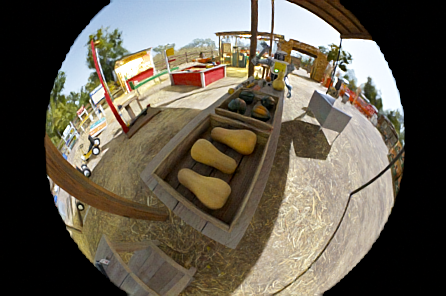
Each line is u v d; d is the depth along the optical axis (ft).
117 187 2.984
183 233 2.329
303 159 4.035
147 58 14.476
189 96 8.262
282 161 4.055
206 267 1.531
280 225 2.409
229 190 1.020
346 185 2.628
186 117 6.183
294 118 6.109
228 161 1.288
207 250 1.992
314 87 13.501
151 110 6.857
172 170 1.435
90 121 9.603
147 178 1.351
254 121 1.736
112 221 1.776
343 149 4.173
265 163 1.540
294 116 6.268
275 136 1.910
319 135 5.058
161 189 1.260
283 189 3.264
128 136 5.016
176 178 1.353
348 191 2.370
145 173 1.406
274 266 1.361
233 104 1.965
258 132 1.583
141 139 5.061
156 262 1.039
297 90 10.253
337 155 3.941
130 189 3.084
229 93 3.068
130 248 0.756
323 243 1.328
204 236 2.326
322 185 3.052
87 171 2.561
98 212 1.645
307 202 2.750
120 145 4.767
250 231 2.415
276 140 1.843
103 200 0.683
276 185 3.399
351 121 6.901
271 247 1.924
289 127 5.484
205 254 1.885
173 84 11.053
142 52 11.297
